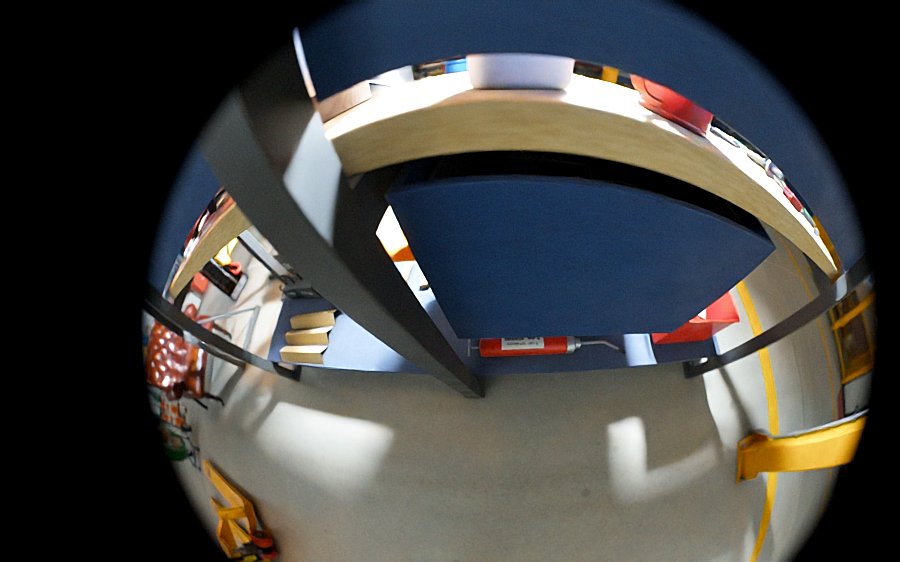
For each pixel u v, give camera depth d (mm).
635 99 154
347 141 93
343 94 129
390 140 103
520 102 90
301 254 97
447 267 243
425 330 277
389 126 93
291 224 75
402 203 157
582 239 206
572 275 263
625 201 158
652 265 237
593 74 6847
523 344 646
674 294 298
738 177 98
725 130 3148
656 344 704
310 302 769
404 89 174
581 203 165
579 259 235
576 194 157
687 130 109
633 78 87
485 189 154
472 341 707
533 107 93
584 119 97
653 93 103
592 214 176
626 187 152
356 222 122
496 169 381
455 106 90
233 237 115
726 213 230
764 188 92
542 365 678
